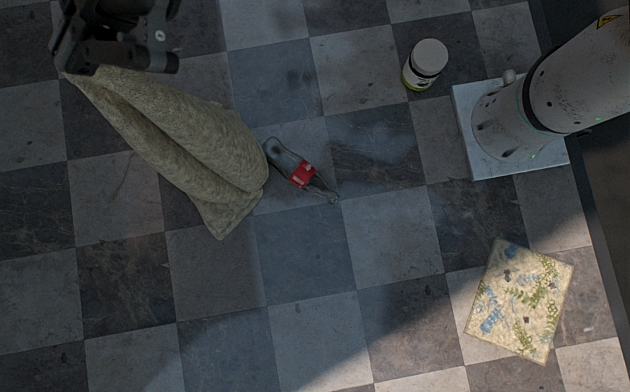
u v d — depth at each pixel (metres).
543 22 0.683
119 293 0.619
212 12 0.681
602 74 0.373
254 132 0.653
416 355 0.607
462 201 0.639
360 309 0.616
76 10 0.186
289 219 0.635
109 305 0.616
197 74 0.666
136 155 0.648
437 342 0.610
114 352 0.607
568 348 0.609
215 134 0.386
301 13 0.681
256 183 0.571
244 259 0.626
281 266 0.625
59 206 0.637
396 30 0.677
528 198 0.640
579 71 0.398
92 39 0.191
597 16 1.637
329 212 0.636
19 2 0.683
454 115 0.658
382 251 0.628
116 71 0.249
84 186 0.641
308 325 0.613
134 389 0.600
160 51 0.170
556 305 0.614
